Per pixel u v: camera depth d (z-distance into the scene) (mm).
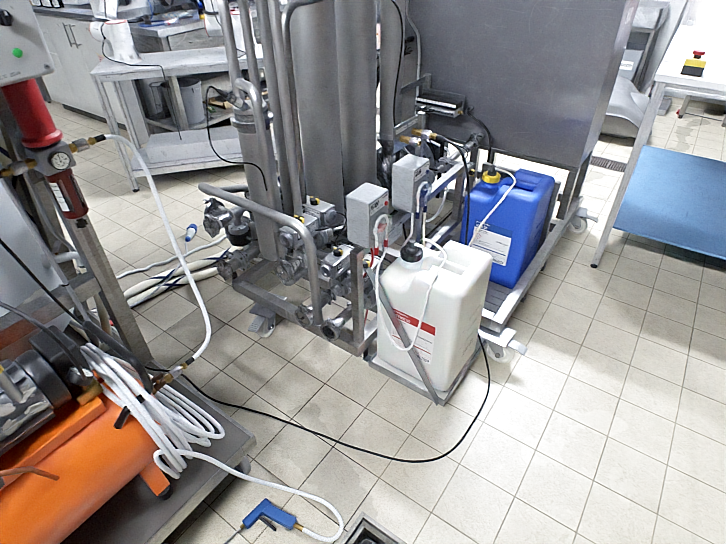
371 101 1810
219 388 1634
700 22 2306
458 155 1980
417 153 1447
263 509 1272
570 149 1962
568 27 1726
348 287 1701
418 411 1544
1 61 758
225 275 1810
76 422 900
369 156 1948
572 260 2195
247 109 1328
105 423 947
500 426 1491
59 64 3643
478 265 1353
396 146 1334
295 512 1285
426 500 1305
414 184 1395
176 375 1173
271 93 1603
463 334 1433
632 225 2020
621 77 3475
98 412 936
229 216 1726
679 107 3923
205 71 2513
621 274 2103
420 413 1537
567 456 1401
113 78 2423
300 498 1316
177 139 2858
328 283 1824
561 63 1807
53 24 3370
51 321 1250
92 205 2716
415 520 1261
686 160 2547
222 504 1305
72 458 894
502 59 1934
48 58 815
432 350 1437
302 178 1541
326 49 1496
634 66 3736
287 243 1464
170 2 3015
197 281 2121
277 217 1429
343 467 1390
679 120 3671
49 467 869
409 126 1355
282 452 1433
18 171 922
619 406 1539
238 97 1289
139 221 2557
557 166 2035
